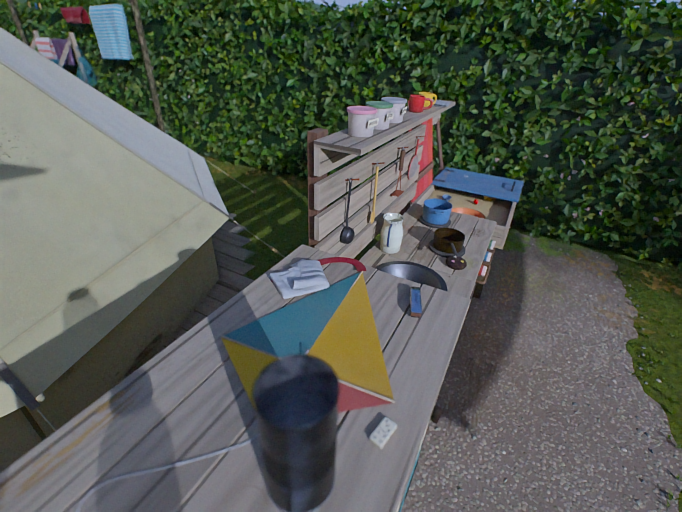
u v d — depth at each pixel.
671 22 2.228
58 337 1.190
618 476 1.382
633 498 1.316
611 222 2.840
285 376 0.461
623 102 2.467
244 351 0.699
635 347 1.990
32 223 1.342
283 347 0.709
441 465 1.394
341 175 1.150
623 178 2.639
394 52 3.030
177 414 0.584
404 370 0.679
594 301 2.342
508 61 2.689
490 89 2.807
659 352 1.964
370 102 1.144
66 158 1.606
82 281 1.344
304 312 0.805
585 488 1.340
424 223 1.846
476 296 2.322
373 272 0.964
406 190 1.932
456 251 1.579
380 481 0.506
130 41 4.484
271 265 2.569
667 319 2.211
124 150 1.854
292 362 0.452
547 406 1.641
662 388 1.753
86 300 1.318
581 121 2.625
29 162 1.473
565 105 2.629
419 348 0.730
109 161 1.756
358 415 0.594
